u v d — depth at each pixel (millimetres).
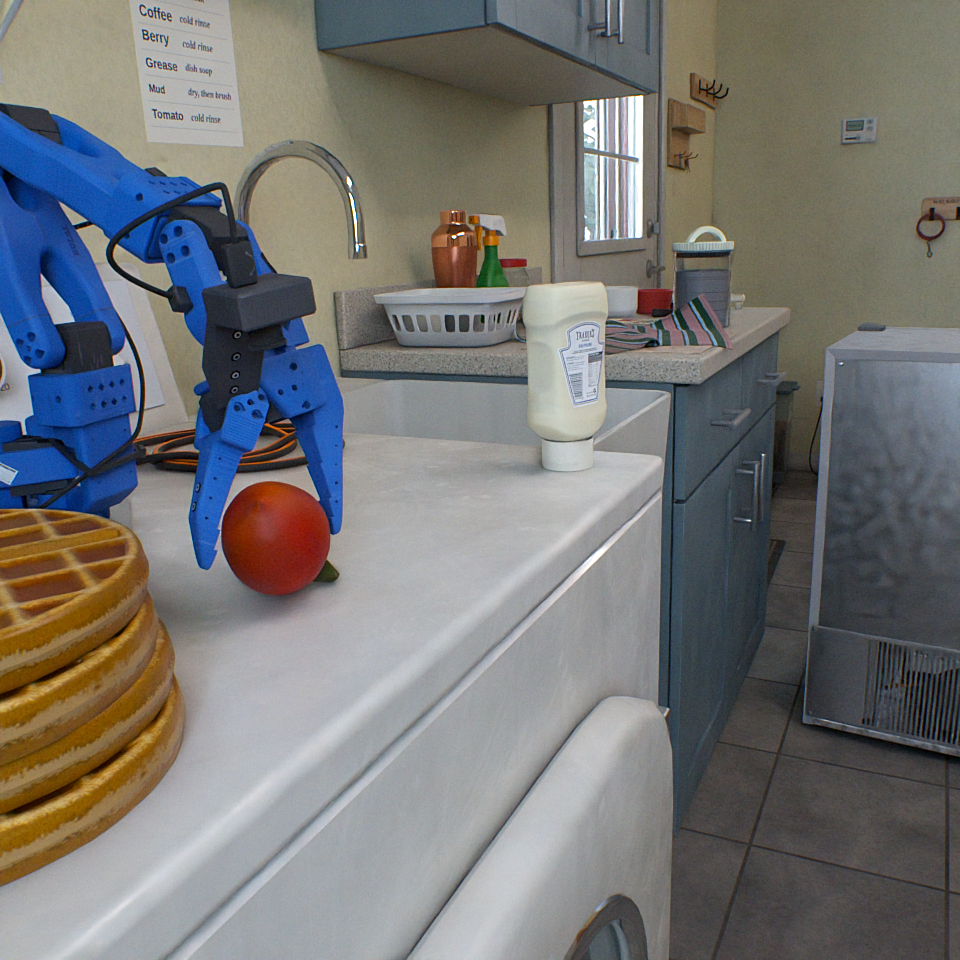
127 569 325
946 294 3763
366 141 1620
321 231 1525
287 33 1404
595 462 753
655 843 695
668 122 3328
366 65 1600
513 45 1495
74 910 262
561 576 568
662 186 3276
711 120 3937
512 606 502
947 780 1834
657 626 805
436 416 1498
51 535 365
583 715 637
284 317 387
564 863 501
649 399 1336
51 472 536
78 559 337
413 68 1667
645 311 2042
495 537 576
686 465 1380
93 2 1081
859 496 1864
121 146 1139
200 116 1254
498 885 461
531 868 478
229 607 480
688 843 1680
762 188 3976
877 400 1802
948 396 1734
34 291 493
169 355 1242
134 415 934
